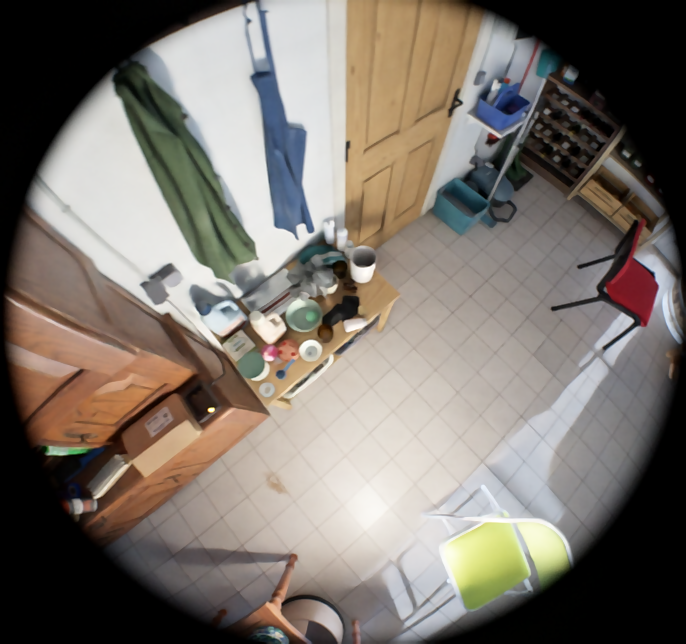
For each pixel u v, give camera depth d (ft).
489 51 4.319
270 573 5.046
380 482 5.680
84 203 2.213
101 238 2.514
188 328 4.597
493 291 7.209
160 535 5.224
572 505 5.408
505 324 6.893
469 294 7.176
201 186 2.449
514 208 7.785
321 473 5.740
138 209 2.635
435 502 5.533
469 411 6.174
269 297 4.946
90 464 3.202
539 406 6.191
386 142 4.542
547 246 7.727
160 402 3.421
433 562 5.123
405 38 3.151
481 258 7.555
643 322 5.442
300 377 4.482
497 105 5.014
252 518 5.415
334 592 4.932
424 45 3.407
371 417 6.135
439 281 7.303
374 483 5.674
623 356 6.582
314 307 4.831
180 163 2.166
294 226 3.841
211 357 4.767
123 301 2.919
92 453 3.206
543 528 3.332
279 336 4.603
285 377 4.469
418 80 3.884
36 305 1.353
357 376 6.445
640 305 5.496
